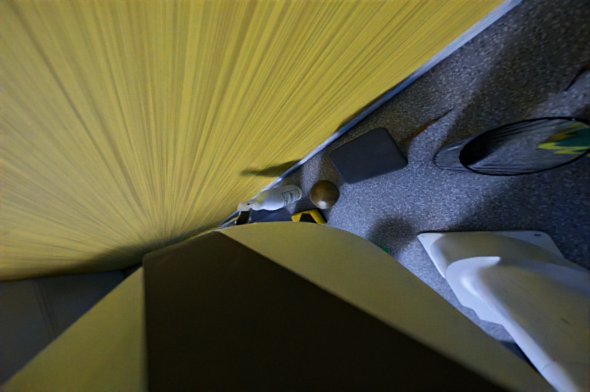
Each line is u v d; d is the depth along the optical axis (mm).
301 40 85
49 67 54
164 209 244
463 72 166
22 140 71
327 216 355
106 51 57
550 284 127
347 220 324
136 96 75
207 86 86
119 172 120
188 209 305
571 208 153
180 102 88
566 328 99
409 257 269
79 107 69
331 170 307
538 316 110
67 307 316
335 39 94
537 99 145
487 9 131
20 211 112
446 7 109
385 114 221
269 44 80
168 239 563
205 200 298
